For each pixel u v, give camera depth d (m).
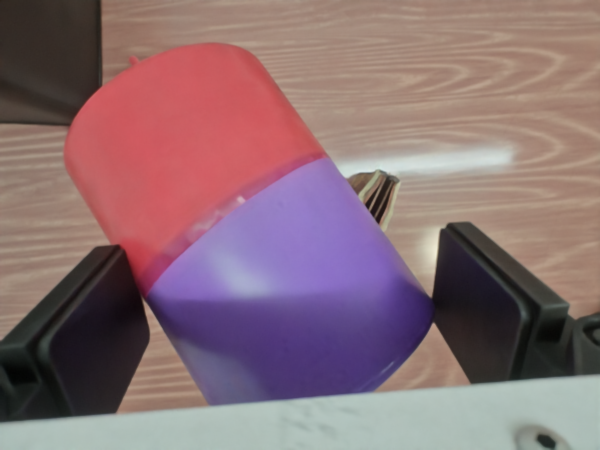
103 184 0.090
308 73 0.383
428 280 0.410
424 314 0.092
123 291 0.091
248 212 0.083
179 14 0.374
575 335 0.059
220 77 0.092
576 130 0.397
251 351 0.081
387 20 0.380
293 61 0.382
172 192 0.084
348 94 0.387
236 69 0.096
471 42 0.384
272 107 0.097
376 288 0.087
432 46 0.384
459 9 0.381
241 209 0.083
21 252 0.395
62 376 0.065
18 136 0.383
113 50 0.376
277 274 0.081
